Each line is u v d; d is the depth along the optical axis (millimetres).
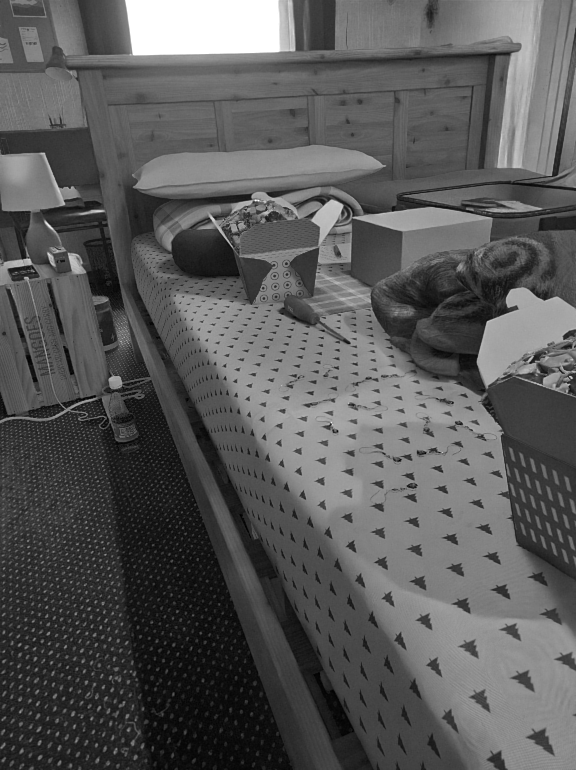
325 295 1098
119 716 839
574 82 4328
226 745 790
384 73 2032
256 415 676
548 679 339
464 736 323
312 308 1028
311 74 1943
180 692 867
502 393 360
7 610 1038
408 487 512
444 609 390
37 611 1031
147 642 953
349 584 444
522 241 649
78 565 1132
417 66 2065
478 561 429
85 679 898
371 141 2123
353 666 453
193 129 1885
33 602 1051
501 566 424
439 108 2169
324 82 1969
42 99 2880
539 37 2882
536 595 398
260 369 784
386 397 689
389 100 2086
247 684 871
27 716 850
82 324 1711
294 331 924
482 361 416
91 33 2783
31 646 962
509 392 352
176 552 1148
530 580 411
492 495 503
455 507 489
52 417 1715
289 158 1529
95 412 1743
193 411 1156
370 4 3427
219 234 1225
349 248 1479
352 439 600
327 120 2033
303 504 530
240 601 697
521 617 381
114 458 1491
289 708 523
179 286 1222
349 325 935
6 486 1404
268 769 759
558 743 306
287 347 858
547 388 316
